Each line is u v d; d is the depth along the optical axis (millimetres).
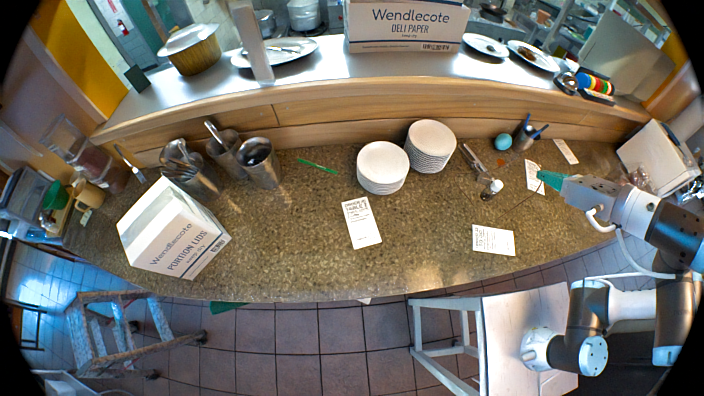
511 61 516
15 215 371
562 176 285
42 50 179
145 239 334
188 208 405
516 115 611
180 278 492
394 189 575
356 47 488
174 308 1281
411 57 491
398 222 568
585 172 640
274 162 556
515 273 1374
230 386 1049
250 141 554
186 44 413
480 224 557
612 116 569
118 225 347
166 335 954
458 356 1136
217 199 612
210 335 1210
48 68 224
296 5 1908
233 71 487
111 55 816
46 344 837
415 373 1106
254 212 589
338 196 609
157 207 368
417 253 526
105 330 1106
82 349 492
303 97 455
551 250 505
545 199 587
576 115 590
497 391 368
